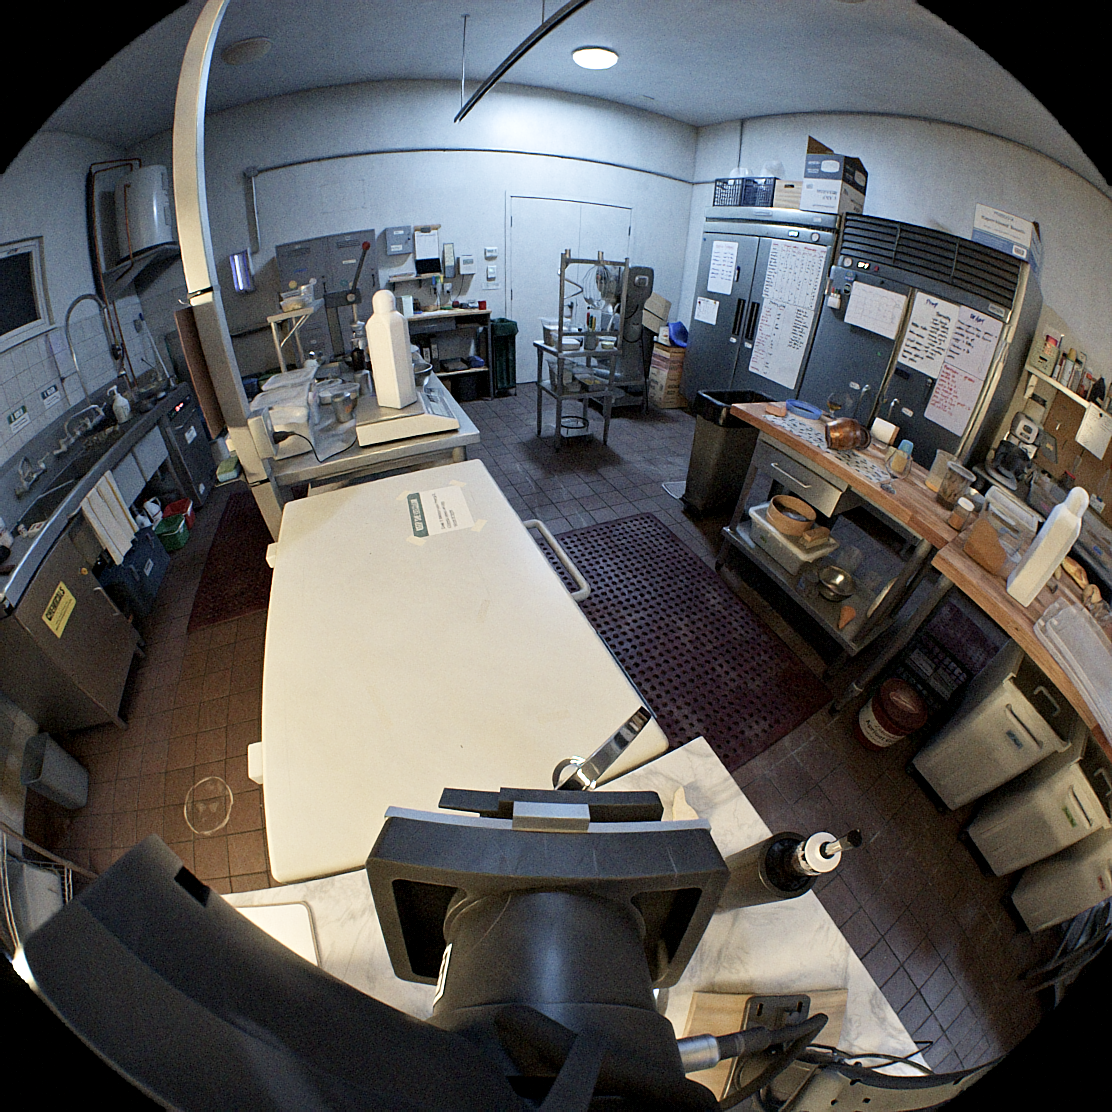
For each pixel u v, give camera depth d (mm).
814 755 1312
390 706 570
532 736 546
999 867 685
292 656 623
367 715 555
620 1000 56
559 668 636
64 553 985
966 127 780
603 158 3051
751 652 1688
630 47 1487
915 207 1671
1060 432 1372
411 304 3151
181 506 2316
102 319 1654
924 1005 466
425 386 1596
